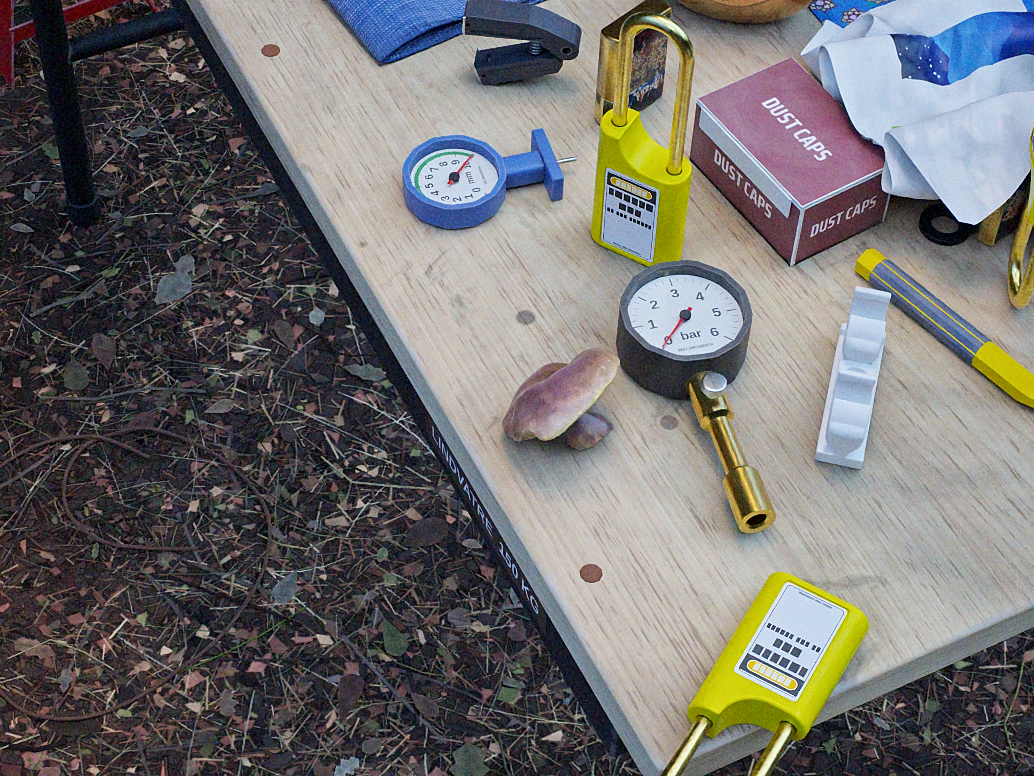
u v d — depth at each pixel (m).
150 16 1.909
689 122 1.006
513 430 0.864
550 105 1.011
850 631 0.808
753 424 0.894
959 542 0.859
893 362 0.917
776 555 0.852
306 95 1.012
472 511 0.930
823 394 0.905
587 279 0.943
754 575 0.846
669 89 1.020
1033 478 0.880
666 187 0.904
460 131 0.999
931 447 0.888
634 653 0.822
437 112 1.007
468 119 1.004
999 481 0.878
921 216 0.967
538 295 0.936
